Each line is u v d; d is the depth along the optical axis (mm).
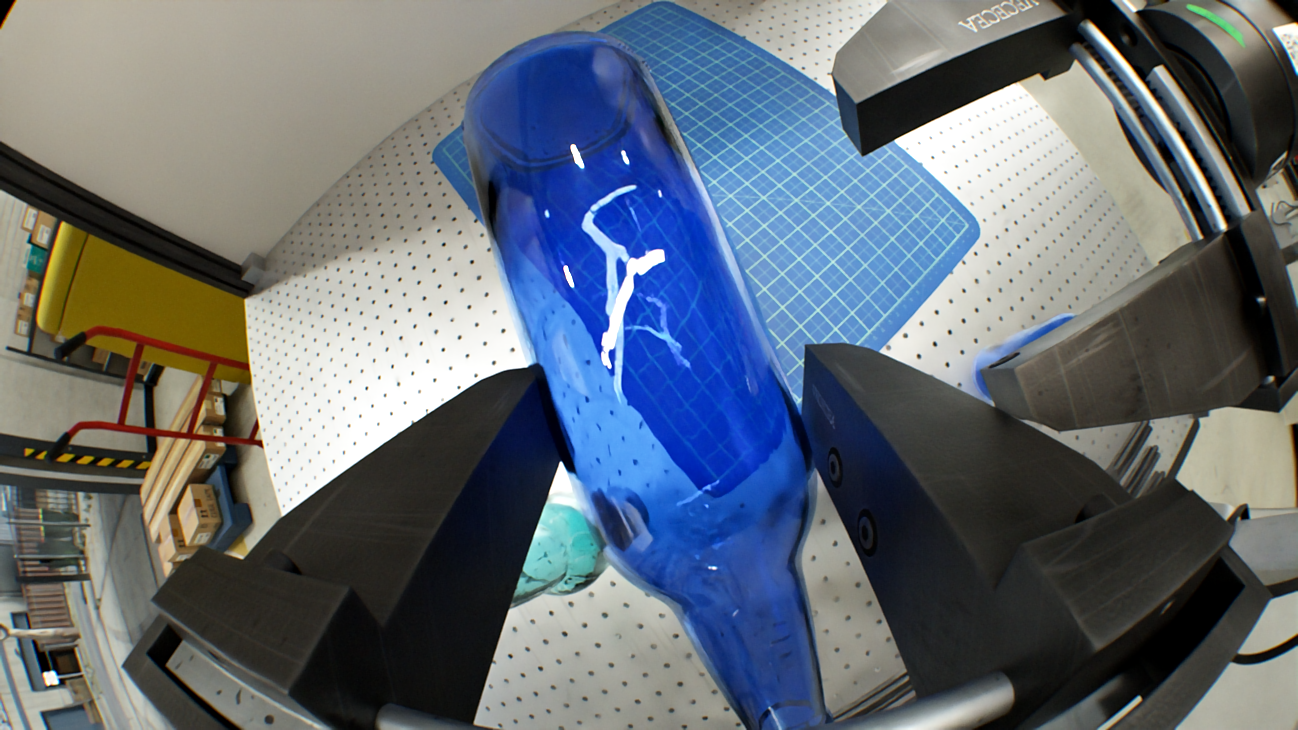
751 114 437
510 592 64
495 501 64
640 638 359
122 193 203
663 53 472
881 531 57
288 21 247
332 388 447
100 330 395
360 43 348
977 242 383
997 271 375
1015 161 393
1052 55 55
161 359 966
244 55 237
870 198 403
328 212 506
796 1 479
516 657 367
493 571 59
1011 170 392
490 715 357
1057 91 1302
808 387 94
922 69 61
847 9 465
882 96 68
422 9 361
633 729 341
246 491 1439
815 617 344
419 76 456
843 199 406
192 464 1200
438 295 445
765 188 418
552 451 97
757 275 403
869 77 67
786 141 426
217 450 1273
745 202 418
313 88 355
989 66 60
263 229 473
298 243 507
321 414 443
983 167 397
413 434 70
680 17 485
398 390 432
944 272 381
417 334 441
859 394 69
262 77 282
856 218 401
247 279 488
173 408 1667
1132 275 344
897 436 56
